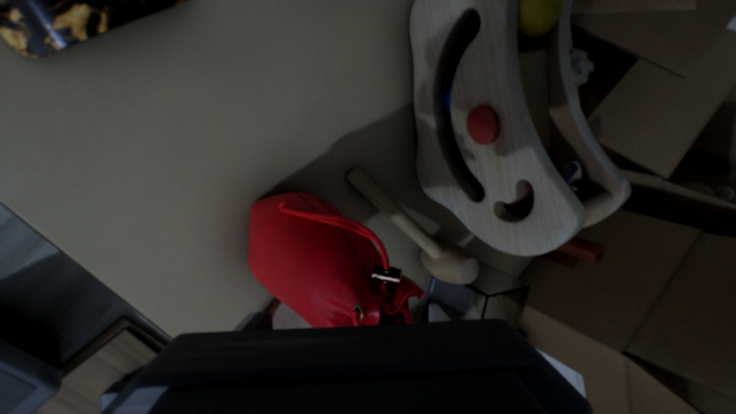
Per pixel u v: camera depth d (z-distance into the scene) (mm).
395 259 415
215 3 253
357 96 334
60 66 217
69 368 901
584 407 94
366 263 234
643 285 488
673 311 449
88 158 236
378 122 354
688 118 632
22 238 799
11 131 212
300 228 250
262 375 88
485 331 105
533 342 610
